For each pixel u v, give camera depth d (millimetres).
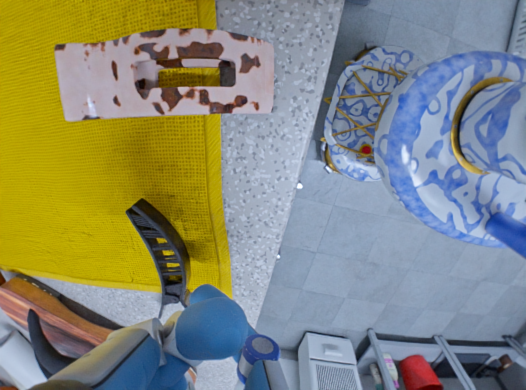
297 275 1270
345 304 1318
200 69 123
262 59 104
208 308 67
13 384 432
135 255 179
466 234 356
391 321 1342
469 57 265
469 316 1278
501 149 226
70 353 221
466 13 723
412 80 300
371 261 1188
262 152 138
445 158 313
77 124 143
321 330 1423
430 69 285
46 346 178
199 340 61
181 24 115
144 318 210
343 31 824
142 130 140
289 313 1390
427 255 1140
